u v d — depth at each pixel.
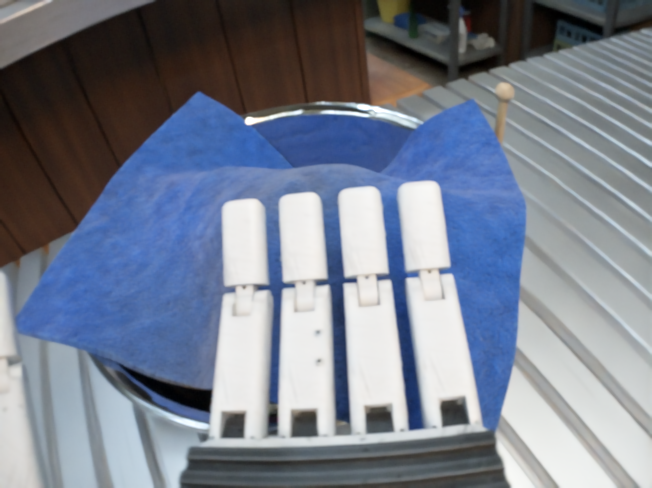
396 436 0.095
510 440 0.215
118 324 0.192
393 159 0.294
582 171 0.351
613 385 0.218
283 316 0.131
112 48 0.456
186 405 0.169
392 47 2.478
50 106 0.457
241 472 0.087
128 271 0.219
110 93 0.490
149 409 0.155
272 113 0.310
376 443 0.090
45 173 0.508
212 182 0.229
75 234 0.230
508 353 0.159
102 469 0.224
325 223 0.179
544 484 0.194
